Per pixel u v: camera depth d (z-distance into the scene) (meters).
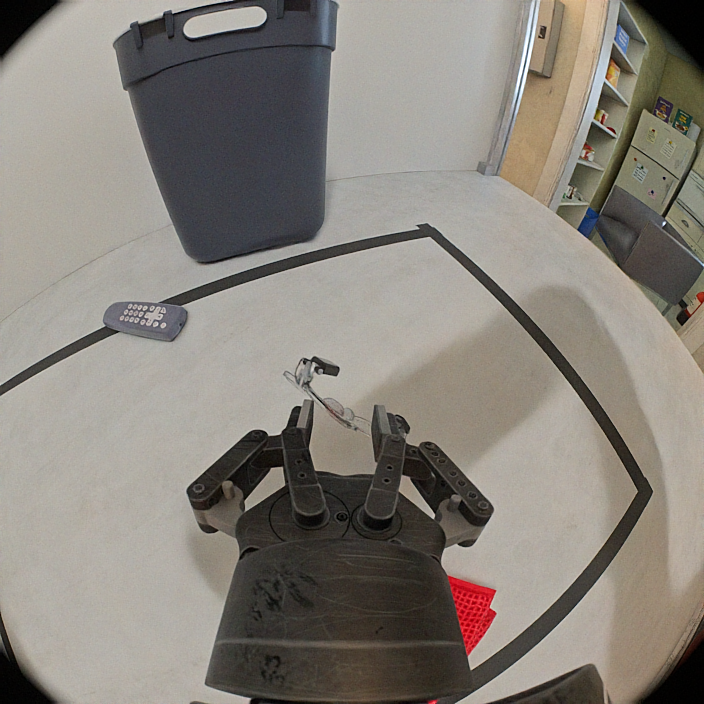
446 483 0.124
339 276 0.393
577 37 0.426
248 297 0.367
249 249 0.400
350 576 0.055
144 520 0.202
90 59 0.150
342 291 0.376
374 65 0.391
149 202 0.432
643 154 1.337
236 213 0.339
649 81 0.776
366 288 0.381
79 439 0.237
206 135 0.235
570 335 0.351
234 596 0.056
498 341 0.338
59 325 0.337
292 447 0.140
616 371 0.316
